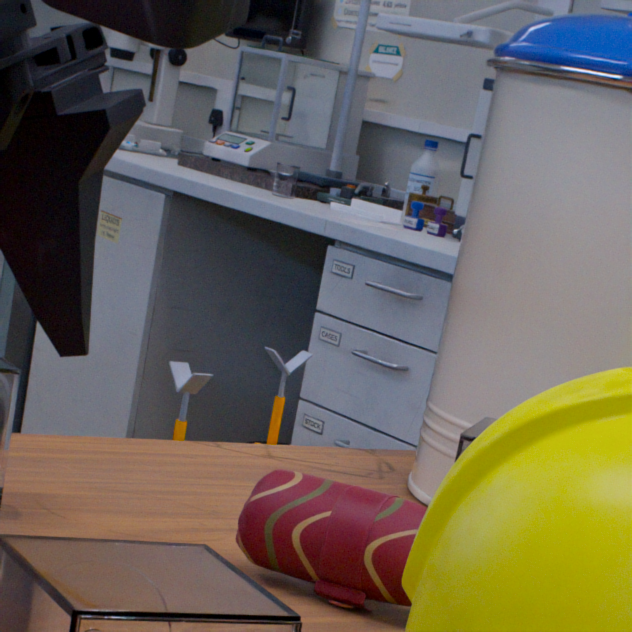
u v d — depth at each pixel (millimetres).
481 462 635
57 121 555
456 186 4148
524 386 1047
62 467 1028
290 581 885
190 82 4983
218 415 4254
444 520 647
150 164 4123
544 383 1040
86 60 584
